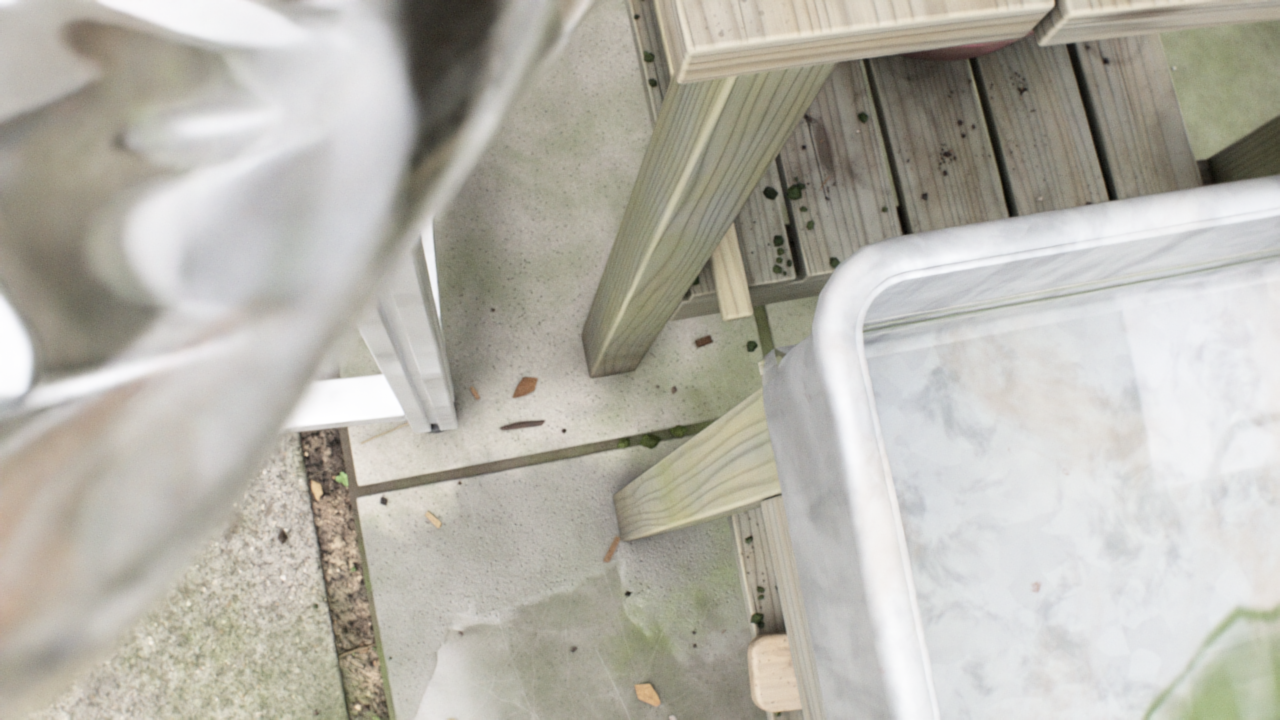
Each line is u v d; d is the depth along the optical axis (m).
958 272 0.382
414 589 1.180
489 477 1.203
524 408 1.216
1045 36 0.409
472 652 1.175
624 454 1.217
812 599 0.472
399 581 1.180
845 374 0.367
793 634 0.549
